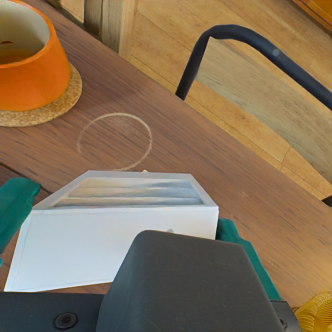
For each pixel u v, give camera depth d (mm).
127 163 335
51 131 317
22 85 266
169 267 63
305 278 366
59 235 125
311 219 407
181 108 395
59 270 124
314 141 486
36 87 277
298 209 405
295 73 395
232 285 66
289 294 349
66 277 125
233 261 76
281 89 441
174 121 382
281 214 390
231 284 67
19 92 271
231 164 390
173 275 61
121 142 342
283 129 512
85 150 322
